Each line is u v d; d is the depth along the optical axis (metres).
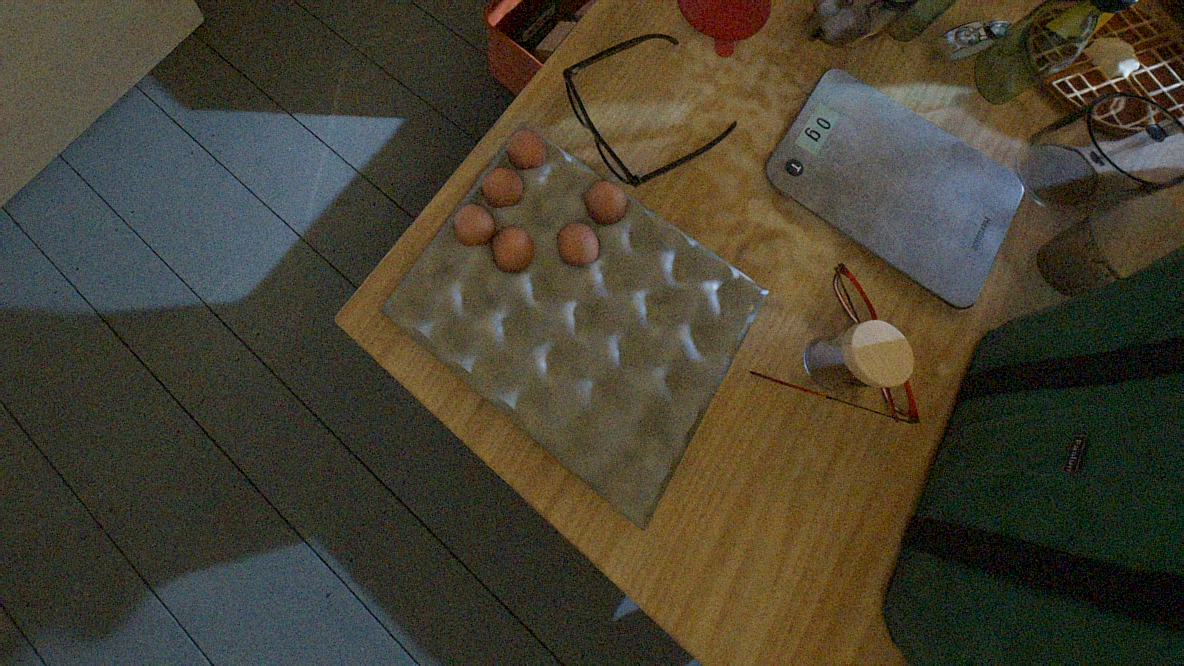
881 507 0.654
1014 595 0.488
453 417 0.694
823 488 0.662
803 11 0.904
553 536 1.381
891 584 0.620
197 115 1.809
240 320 1.576
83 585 1.352
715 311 0.706
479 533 1.385
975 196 0.772
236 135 1.782
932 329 0.726
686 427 0.657
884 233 0.754
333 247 1.649
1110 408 0.517
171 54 1.892
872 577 0.630
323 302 1.592
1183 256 0.532
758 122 0.834
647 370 0.687
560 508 0.657
